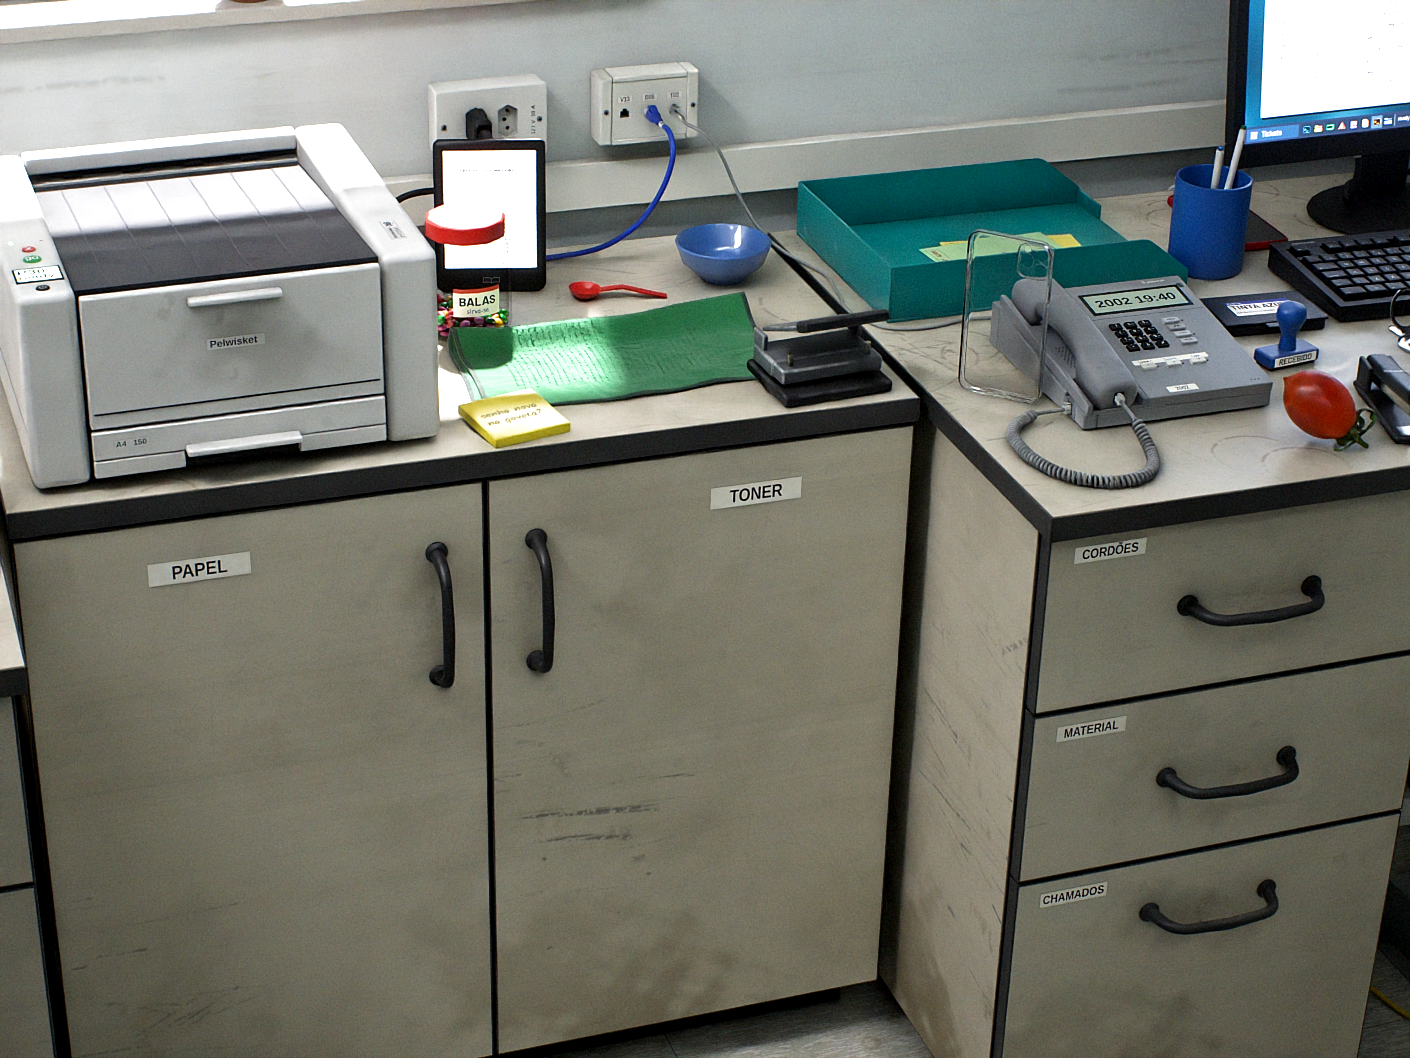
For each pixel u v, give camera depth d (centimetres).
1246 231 276.7
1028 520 231.5
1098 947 254.3
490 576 242.1
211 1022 253.9
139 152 250.7
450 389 247.7
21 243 228.3
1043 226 287.6
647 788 258.5
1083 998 256.7
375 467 232.9
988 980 256.7
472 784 251.5
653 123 277.1
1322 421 237.9
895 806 274.5
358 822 249.2
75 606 229.6
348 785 247.0
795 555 252.0
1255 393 246.9
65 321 219.9
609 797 257.5
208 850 245.2
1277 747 250.3
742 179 285.0
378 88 269.1
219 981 252.1
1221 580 238.9
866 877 272.8
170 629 233.6
